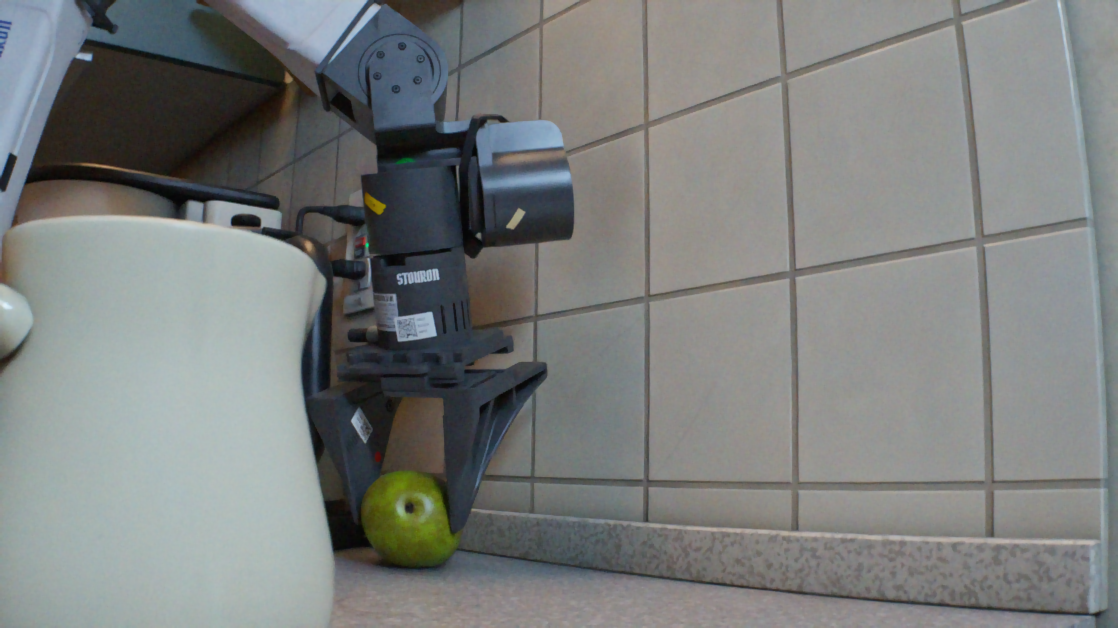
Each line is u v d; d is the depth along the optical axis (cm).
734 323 52.5
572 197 56.6
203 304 15.9
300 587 16.1
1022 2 40.4
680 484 54.1
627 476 57.6
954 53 43.1
